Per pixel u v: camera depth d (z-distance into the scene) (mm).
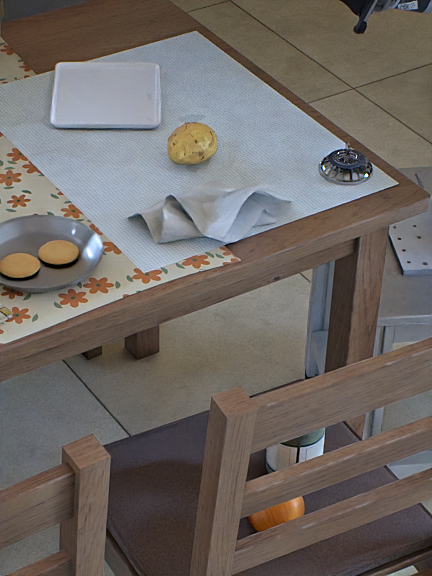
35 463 2785
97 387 2955
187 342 3067
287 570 1975
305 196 2105
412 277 2437
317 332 2870
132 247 2006
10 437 2839
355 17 4177
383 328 2375
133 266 1973
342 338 2282
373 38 4084
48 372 2988
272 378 2982
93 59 2402
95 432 2853
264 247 2011
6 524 1467
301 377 2985
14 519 1469
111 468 2122
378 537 2021
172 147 2121
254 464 2132
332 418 1632
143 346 3003
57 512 1505
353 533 2024
